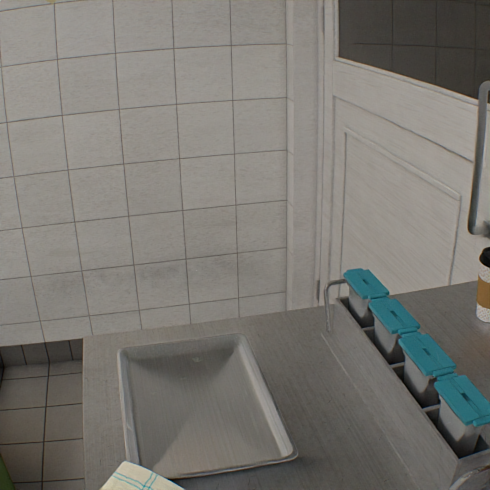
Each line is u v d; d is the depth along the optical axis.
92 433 0.643
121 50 1.885
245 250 2.289
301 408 0.684
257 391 0.713
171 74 1.958
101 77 1.906
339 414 0.670
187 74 1.970
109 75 1.910
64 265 2.143
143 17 1.856
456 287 0.948
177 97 1.995
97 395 0.710
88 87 1.909
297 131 2.059
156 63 1.931
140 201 2.115
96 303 2.235
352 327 0.754
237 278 2.331
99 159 2.018
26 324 2.201
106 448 0.620
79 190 2.045
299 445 0.624
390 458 0.594
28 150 1.944
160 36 1.896
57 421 1.948
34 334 2.226
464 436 0.513
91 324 2.266
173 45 1.919
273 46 1.996
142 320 2.310
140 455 0.609
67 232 2.096
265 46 1.990
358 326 0.740
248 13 1.929
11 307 2.159
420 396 0.599
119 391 0.719
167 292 2.285
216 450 0.618
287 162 2.179
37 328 2.219
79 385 2.150
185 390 0.720
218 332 0.847
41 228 2.066
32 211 2.033
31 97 1.874
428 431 0.559
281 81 2.054
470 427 0.508
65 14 1.789
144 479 0.555
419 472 0.564
